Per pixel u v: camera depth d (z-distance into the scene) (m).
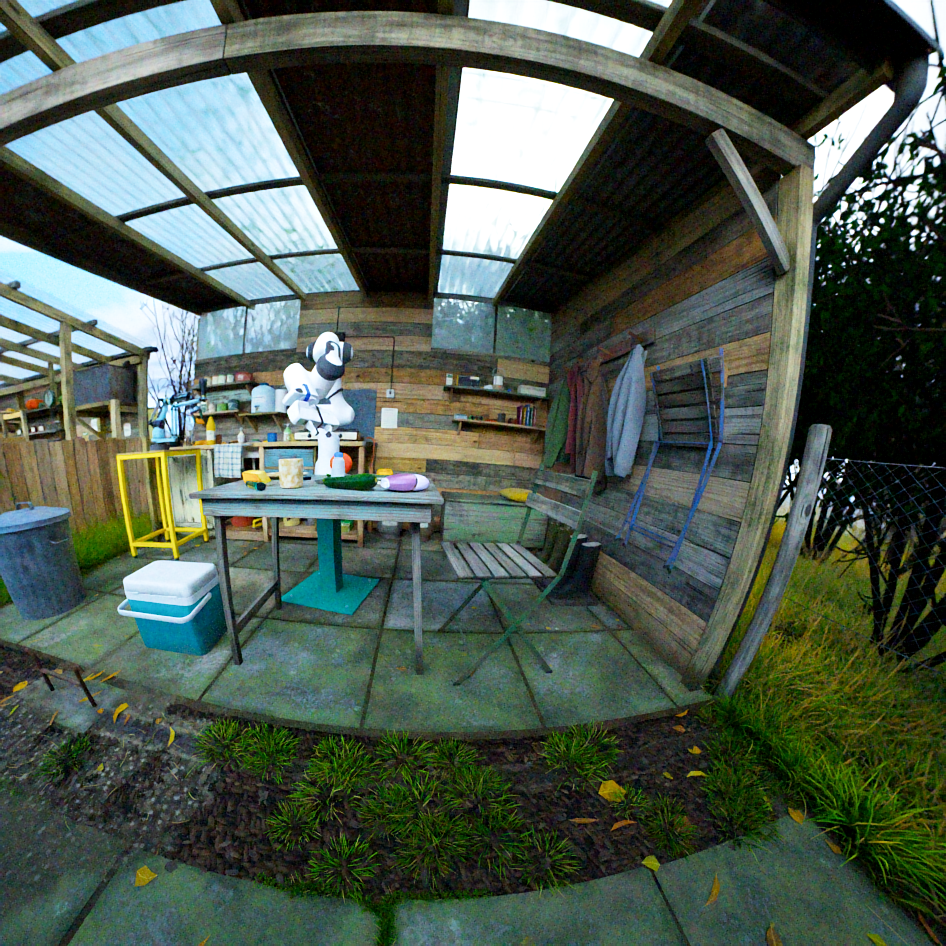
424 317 2.482
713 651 0.916
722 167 0.437
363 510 0.878
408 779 0.695
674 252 0.934
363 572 2.074
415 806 0.631
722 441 0.884
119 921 0.261
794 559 0.677
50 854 0.304
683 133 0.518
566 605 1.748
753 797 0.499
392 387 2.691
